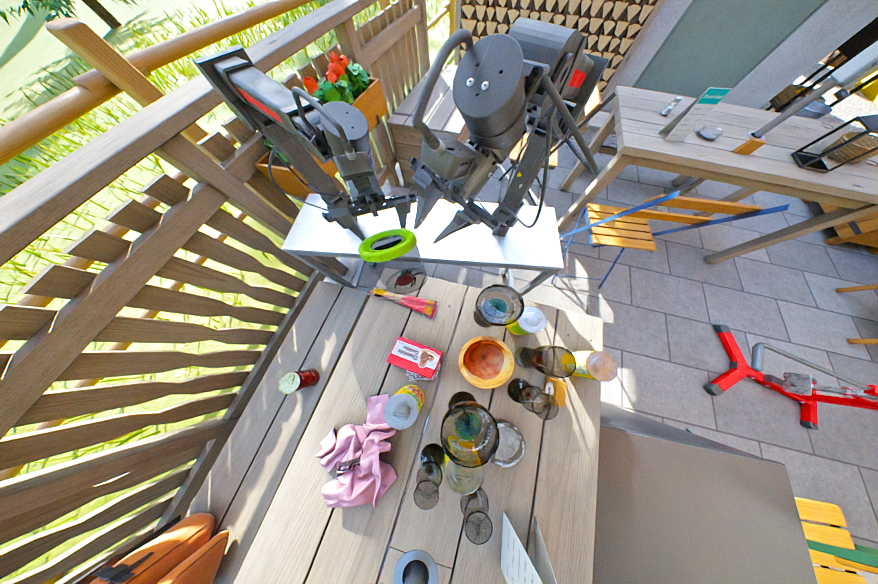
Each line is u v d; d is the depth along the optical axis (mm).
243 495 616
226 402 886
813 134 952
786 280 1440
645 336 1268
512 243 679
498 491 410
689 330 1285
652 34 1694
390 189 1758
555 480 417
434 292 588
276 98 286
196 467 806
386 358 515
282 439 679
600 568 413
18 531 448
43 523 481
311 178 497
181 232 575
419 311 557
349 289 906
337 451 396
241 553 562
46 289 414
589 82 304
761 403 1114
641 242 1013
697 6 1505
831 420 1078
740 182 938
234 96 333
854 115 2437
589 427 456
